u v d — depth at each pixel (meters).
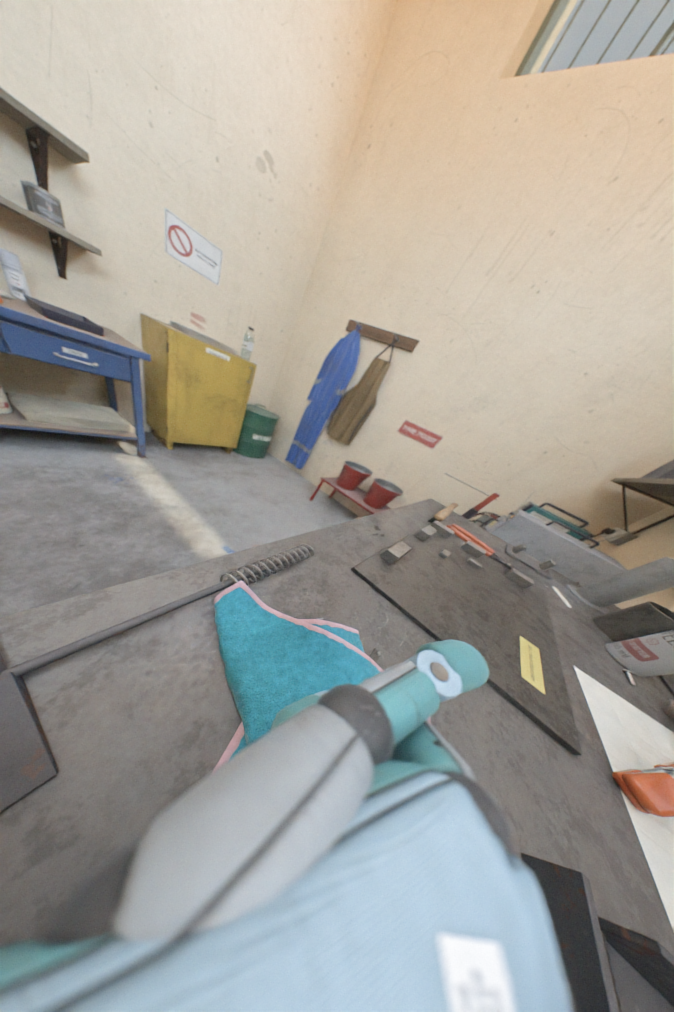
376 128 1.332
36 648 0.142
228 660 0.169
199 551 1.163
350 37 1.147
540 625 0.389
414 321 1.509
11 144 0.911
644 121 0.879
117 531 1.075
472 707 0.223
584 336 1.118
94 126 0.971
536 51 1.019
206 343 1.485
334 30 1.110
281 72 1.115
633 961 0.126
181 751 0.130
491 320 1.293
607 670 0.371
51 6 0.790
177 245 1.334
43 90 0.874
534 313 1.191
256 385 2.279
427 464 1.737
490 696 0.242
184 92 1.022
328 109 1.274
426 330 1.486
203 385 1.652
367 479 2.087
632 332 1.036
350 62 1.201
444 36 1.092
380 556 0.372
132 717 0.134
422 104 1.199
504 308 1.249
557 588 0.601
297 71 1.136
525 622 0.378
